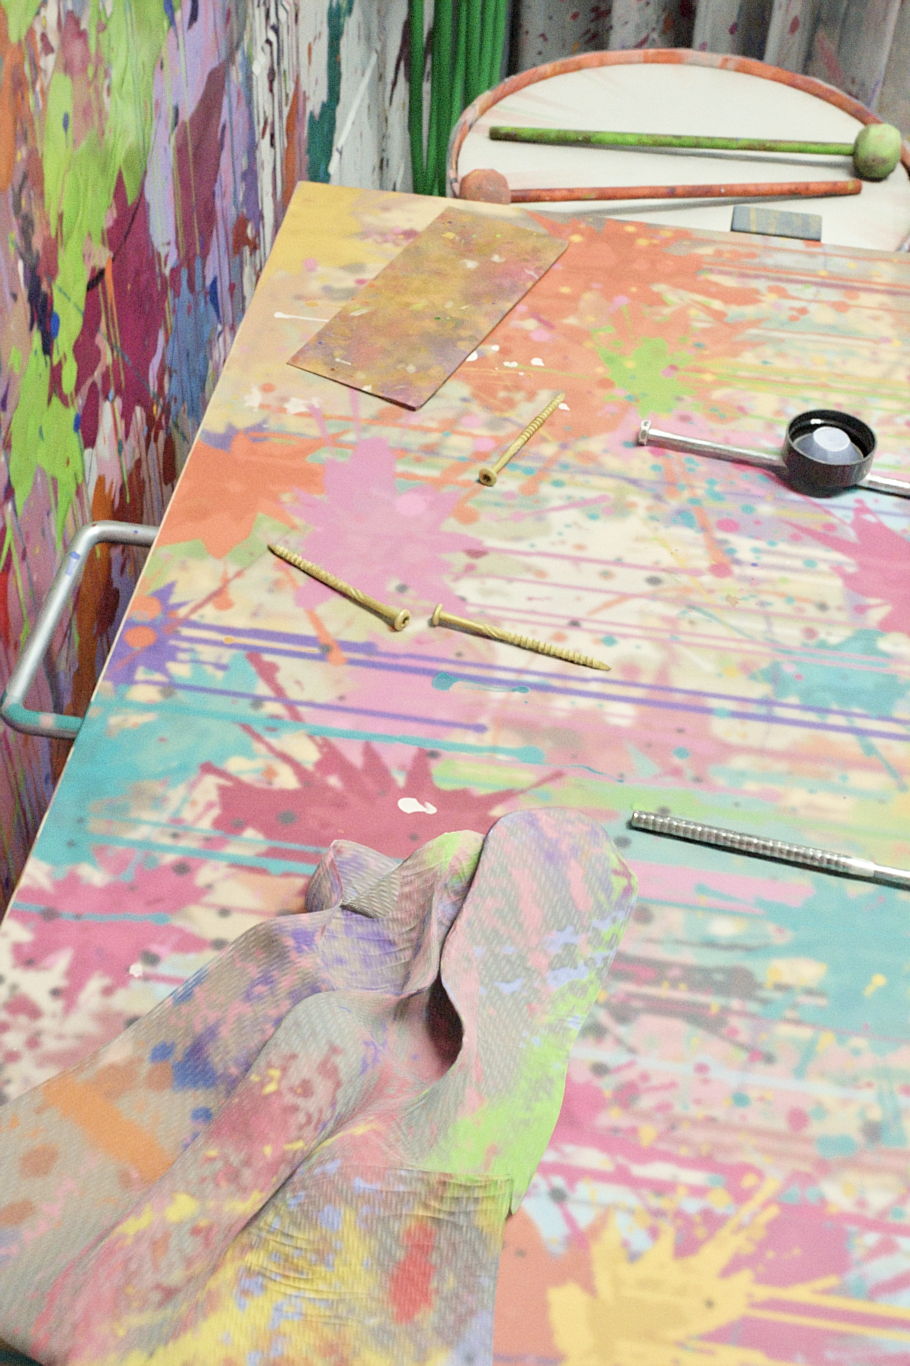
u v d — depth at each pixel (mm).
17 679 878
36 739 1036
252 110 1355
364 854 787
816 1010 762
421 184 2023
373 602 911
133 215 1085
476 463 998
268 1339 654
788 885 807
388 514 967
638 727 868
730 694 886
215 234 1294
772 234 1178
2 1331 644
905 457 1017
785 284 1130
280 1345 652
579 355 1070
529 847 773
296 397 1032
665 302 1111
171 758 843
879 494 994
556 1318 665
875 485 991
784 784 847
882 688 893
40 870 796
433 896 749
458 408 1031
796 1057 746
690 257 1146
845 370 1071
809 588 940
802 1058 746
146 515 1211
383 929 769
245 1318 658
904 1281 681
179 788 831
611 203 1523
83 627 1099
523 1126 716
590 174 1554
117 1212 681
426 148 2413
